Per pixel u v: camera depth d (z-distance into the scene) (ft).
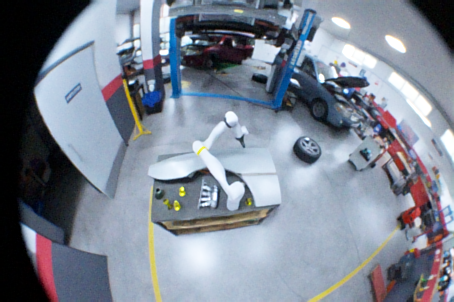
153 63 6.425
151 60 6.162
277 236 6.154
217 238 5.574
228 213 3.669
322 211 7.375
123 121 6.138
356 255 6.187
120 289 3.007
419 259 4.751
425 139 9.340
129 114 6.768
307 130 11.461
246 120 10.249
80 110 2.226
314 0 4.431
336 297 4.735
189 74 13.928
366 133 16.163
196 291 4.167
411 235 7.134
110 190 4.834
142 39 4.457
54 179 3.312
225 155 4.077
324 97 11.061
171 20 4.769
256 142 9.135
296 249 5.959
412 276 3.898
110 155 4.931
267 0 2.371
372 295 4.690
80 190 4.335
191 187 3.809
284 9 2.734
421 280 2.454
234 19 2.797
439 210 7.047
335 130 13.099
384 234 7.365
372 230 7.352
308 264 5.629
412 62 4.580
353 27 8.348
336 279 5.309
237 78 15.018
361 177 10.011
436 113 6.106
